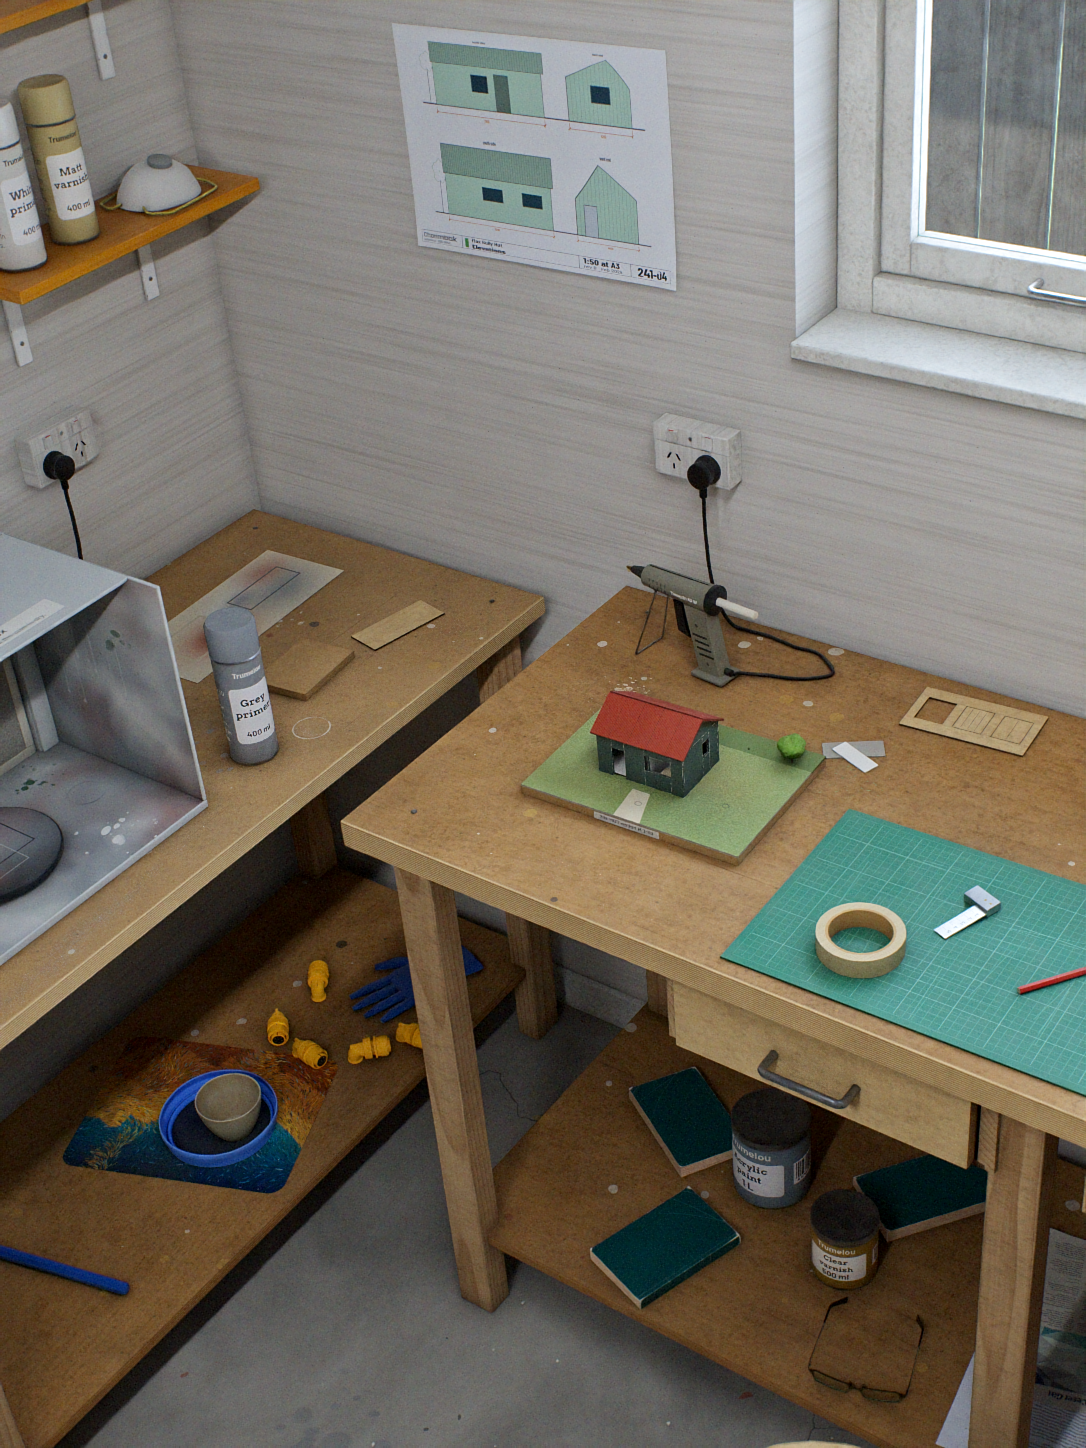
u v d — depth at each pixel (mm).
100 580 2360
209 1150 2973
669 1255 2722
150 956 3317
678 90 2348
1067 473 2302
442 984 2516
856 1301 2656
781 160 2314
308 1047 3094
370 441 2986
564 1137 2942
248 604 2935
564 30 2400
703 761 2372
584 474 2759
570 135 2473
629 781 2389
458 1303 2906
